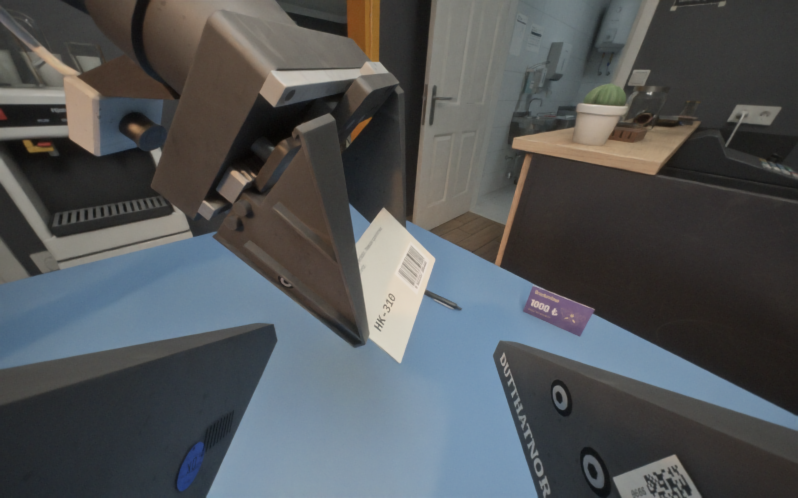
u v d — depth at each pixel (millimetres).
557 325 437
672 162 1054
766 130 1382
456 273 551
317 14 7470
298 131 65
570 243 622
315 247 100
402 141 170
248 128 85
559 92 3638
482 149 2568
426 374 354
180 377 57
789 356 439
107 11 91
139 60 103
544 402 76
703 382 364
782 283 421
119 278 487
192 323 408
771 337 447
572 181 581
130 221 855
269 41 77
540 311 446
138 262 531
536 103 3305
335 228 86
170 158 93
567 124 3086
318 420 300
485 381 350
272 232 106
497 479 262
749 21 1320
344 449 277
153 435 51
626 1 3212
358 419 303
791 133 1334
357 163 177
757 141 1388
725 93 1437
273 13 101
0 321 394
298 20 7261
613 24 3344
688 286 500
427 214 2281
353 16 1555
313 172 72
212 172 92
